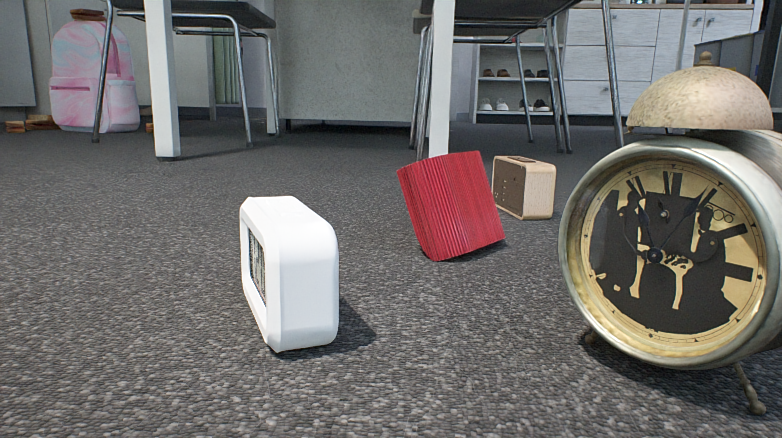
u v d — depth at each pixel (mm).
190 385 310
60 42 2287
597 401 303
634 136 3005
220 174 1160
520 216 775
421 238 568
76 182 1008
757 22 4527
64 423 273
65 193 895
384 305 437
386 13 2418
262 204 395
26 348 351
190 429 269
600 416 289
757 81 2358
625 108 4361
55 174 1100
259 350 354
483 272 528
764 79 2329
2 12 2785
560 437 269
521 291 477
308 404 293
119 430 267
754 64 2667
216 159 1438
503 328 398
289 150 1742
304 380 318
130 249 580
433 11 1308
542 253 601
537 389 314
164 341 364
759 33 2633
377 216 774
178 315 408
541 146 2150
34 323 389
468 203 575
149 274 500
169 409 286
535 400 302
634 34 4242
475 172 602
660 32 4232
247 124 1812
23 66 2937
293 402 294
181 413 282
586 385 320
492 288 483
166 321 397
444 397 303
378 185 1060
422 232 565
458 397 303
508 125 4208
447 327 397
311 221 344
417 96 1846
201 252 574
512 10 1594
